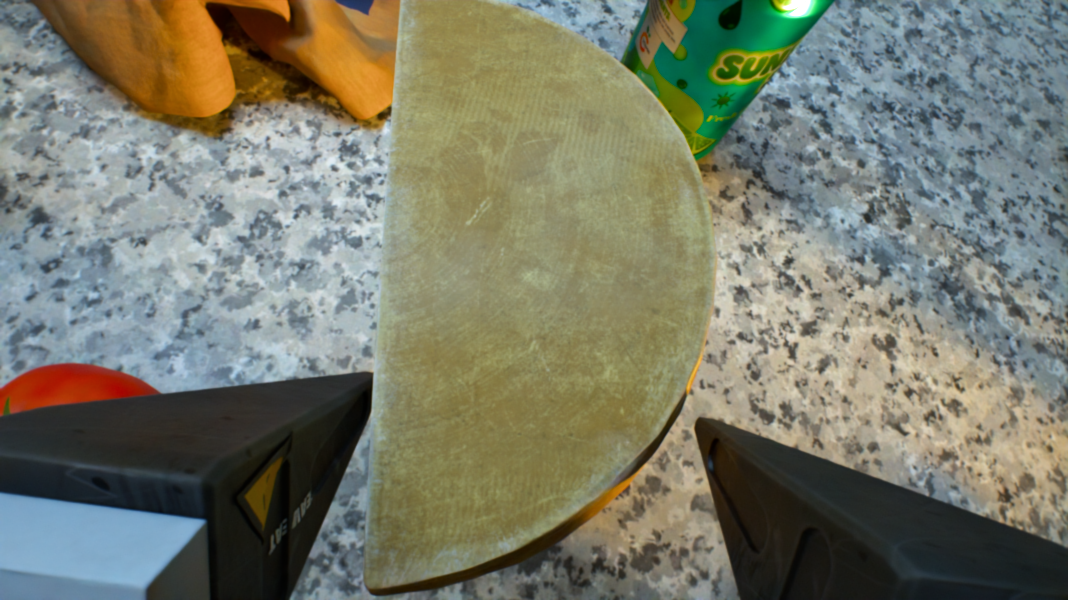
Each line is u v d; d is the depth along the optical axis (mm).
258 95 258
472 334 97
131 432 55
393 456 89
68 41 225
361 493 206
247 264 229
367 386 98
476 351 96
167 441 54
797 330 267
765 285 273
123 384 166
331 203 245
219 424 62
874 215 303
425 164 112
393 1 281
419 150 113
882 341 274
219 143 246
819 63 338
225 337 217
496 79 123
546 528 86
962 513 68
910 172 320
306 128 256
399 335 97
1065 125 361
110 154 235
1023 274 308
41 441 50
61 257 216
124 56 219
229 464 52
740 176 295
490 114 118
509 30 130
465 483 87
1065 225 328
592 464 89
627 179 112
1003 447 266
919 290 290
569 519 86
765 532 77
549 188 110
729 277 271
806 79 331
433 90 121
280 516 67
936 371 274
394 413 91
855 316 277
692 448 236
